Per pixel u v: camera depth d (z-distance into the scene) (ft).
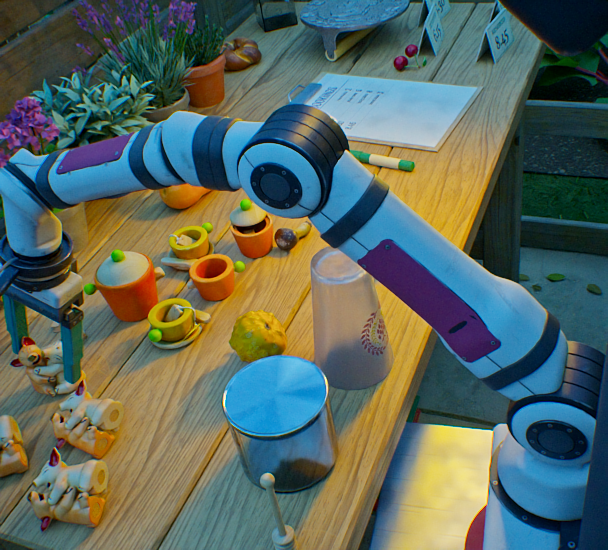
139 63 3.956
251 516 2.386
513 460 2.177
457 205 3.537
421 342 2.879
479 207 3.547
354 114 4.335
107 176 2.061
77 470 2.446
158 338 2.951
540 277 7.003
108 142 2.104
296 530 2.327
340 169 1.821
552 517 2.163
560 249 7.274
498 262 6.325
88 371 3.000
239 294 3.245
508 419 2.064
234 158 1.869
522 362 1.912
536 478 2.094
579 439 1.959
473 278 1.903
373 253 1.887
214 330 3.088
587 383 1.975
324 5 5.156
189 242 3.434
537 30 1.026
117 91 3.855
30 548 2.422
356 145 4.092
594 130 6.340
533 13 1.010
